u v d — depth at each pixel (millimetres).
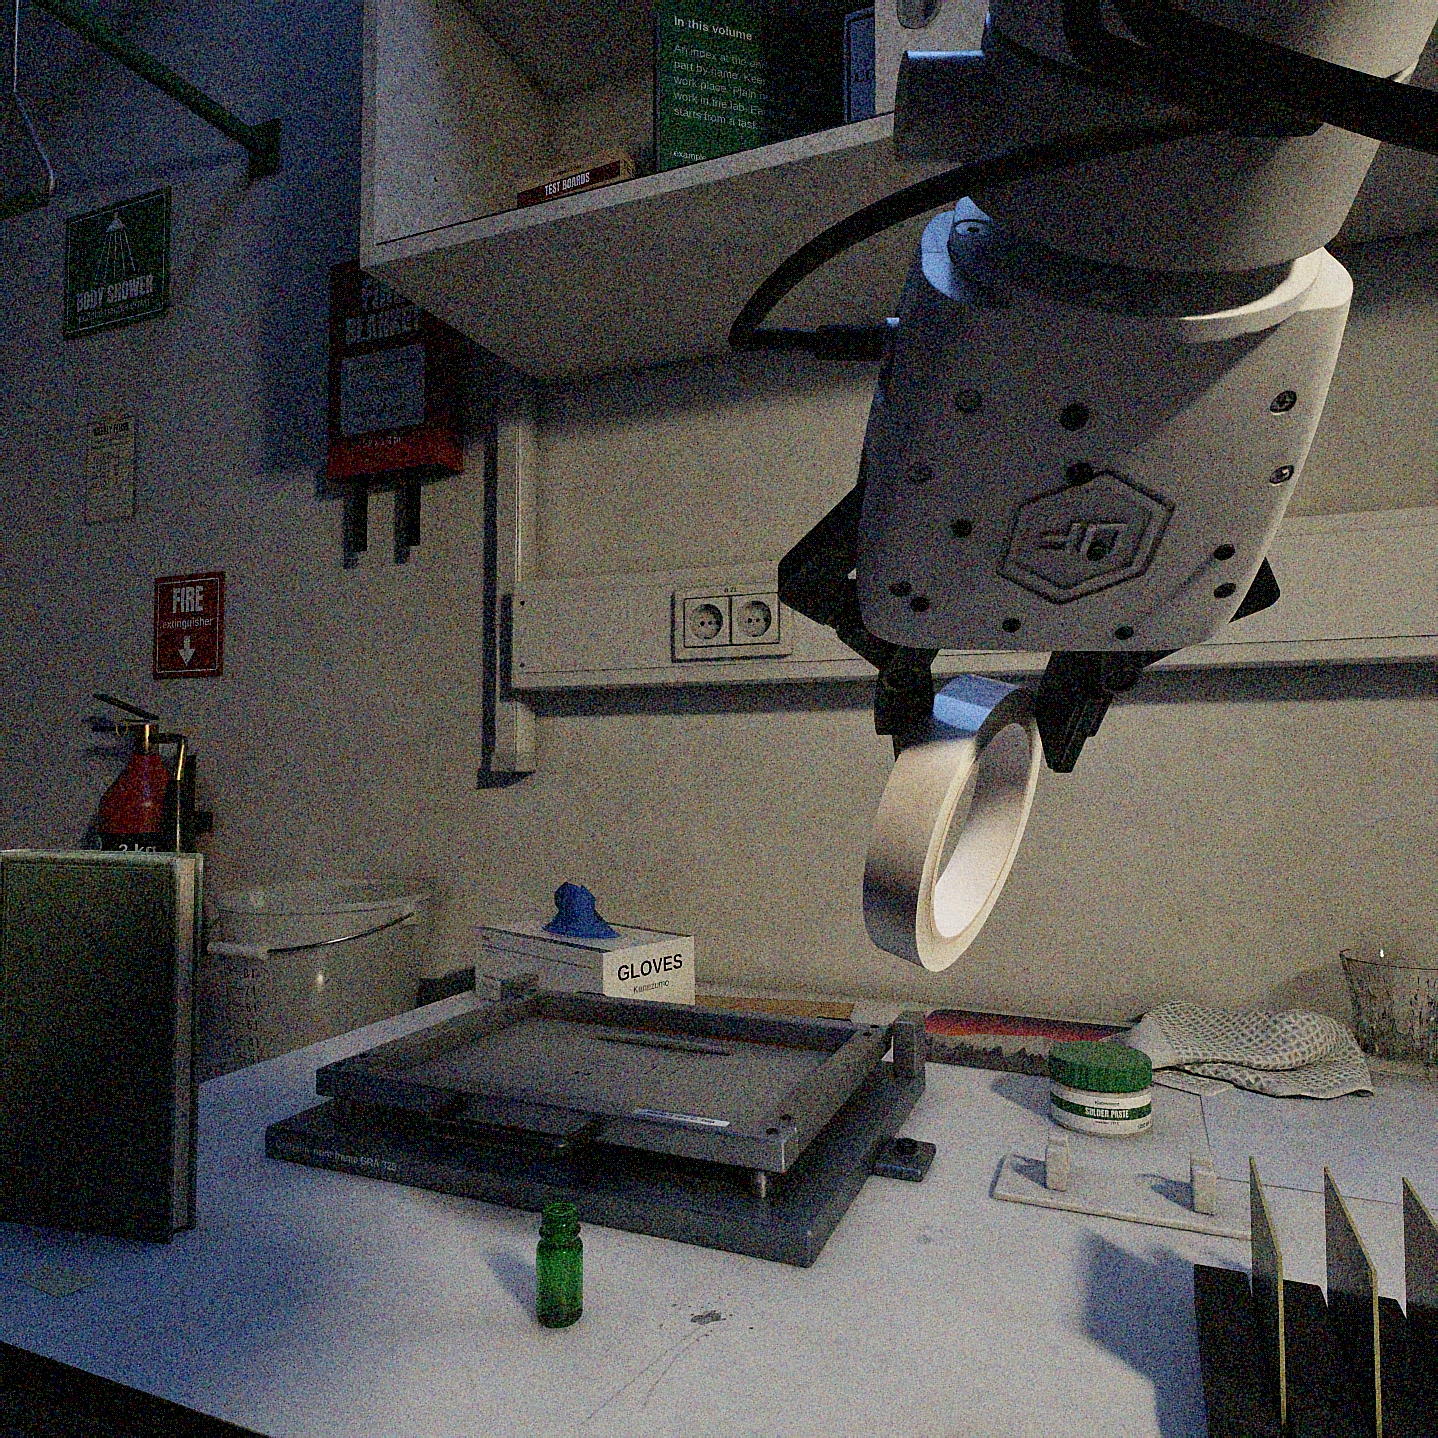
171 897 543
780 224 899
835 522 269
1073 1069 694
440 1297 482
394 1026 972
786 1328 455
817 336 226
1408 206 871
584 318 1090
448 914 1315
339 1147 628
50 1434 546
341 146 1440
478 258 959
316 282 1449
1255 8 148
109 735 1584
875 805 1097
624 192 864
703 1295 484
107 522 1605
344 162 1437
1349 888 921
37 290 1697
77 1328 456
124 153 1623
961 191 162
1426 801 900
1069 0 133
